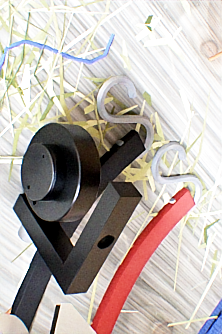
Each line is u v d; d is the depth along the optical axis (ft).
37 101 1.617
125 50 1.712
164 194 1.933
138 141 1.794
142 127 1.817
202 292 2.150
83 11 1.612
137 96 1.780
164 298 2.060
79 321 0.878
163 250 1.998
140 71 1.762
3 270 1.703
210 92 1.921
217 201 2.067
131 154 1.794
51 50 1.589
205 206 2.044
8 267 1.708
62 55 1.610
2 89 1.557
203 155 1.977
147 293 2.013
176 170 1.935
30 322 1.767
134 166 1.843
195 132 1.933
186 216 2.008
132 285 1.935
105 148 1.771
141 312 2.022
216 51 1.889
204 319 2.187
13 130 1.600
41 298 1.765
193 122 1.918
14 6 1.514
